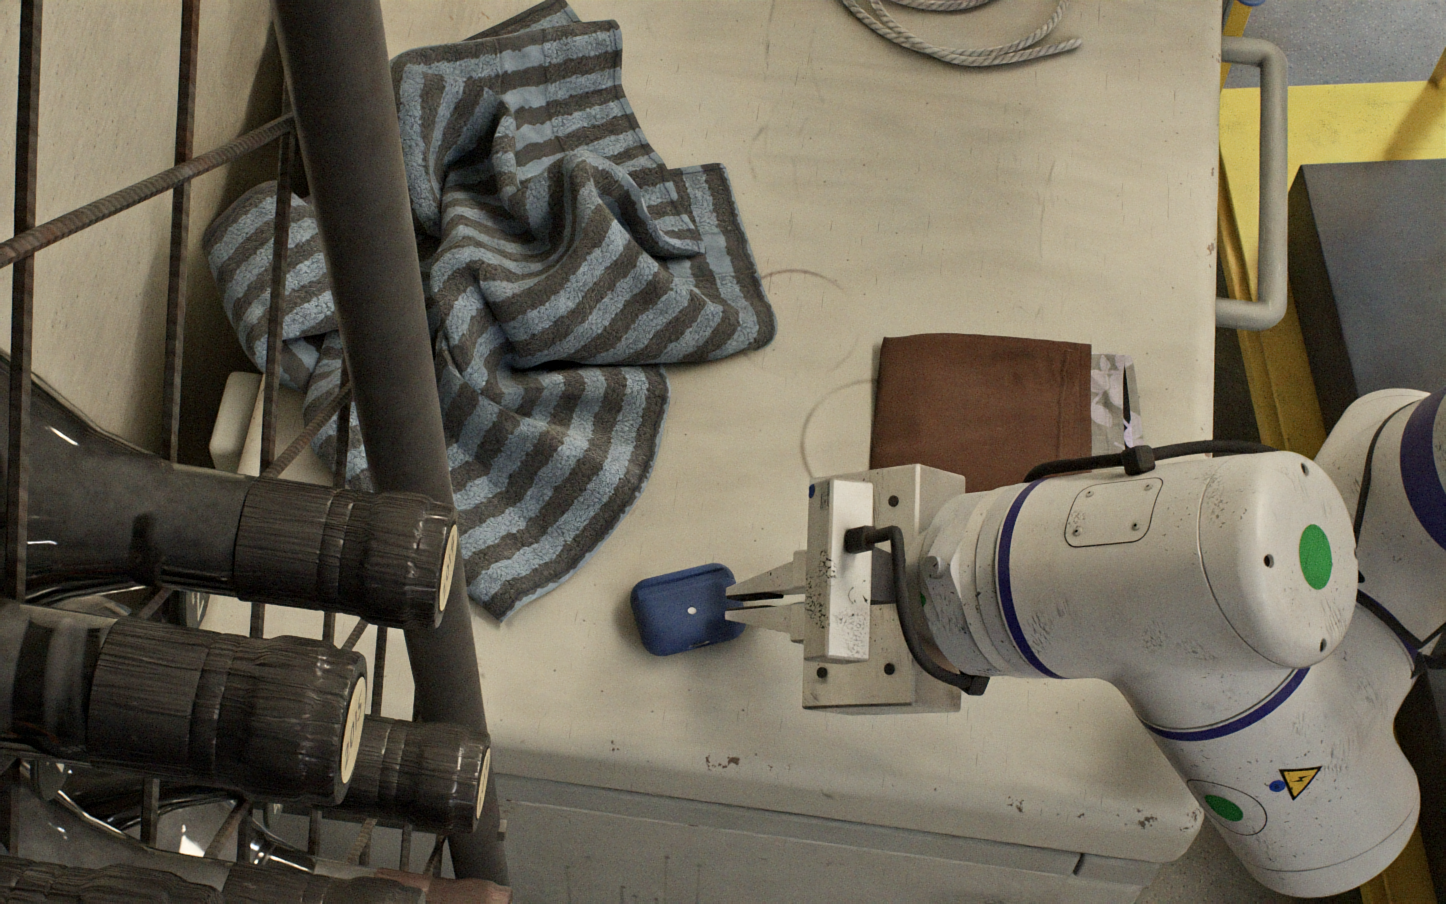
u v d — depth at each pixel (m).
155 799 0.562
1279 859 1.110
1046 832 1.269
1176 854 1.276
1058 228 1.436
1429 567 1.103
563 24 1.457
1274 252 1.456
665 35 1.507
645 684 1.274
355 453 1.301
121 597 1.485
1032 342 1.364
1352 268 2.172
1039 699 1.275
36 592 0.511
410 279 0.648
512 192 1.356
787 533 1.324
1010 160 1.462
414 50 1.400
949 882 1.377
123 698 0.413
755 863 1.395
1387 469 1.103
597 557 1.313
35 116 0.415
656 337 1.342
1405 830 1.112
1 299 1.194
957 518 1.108
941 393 1.350
